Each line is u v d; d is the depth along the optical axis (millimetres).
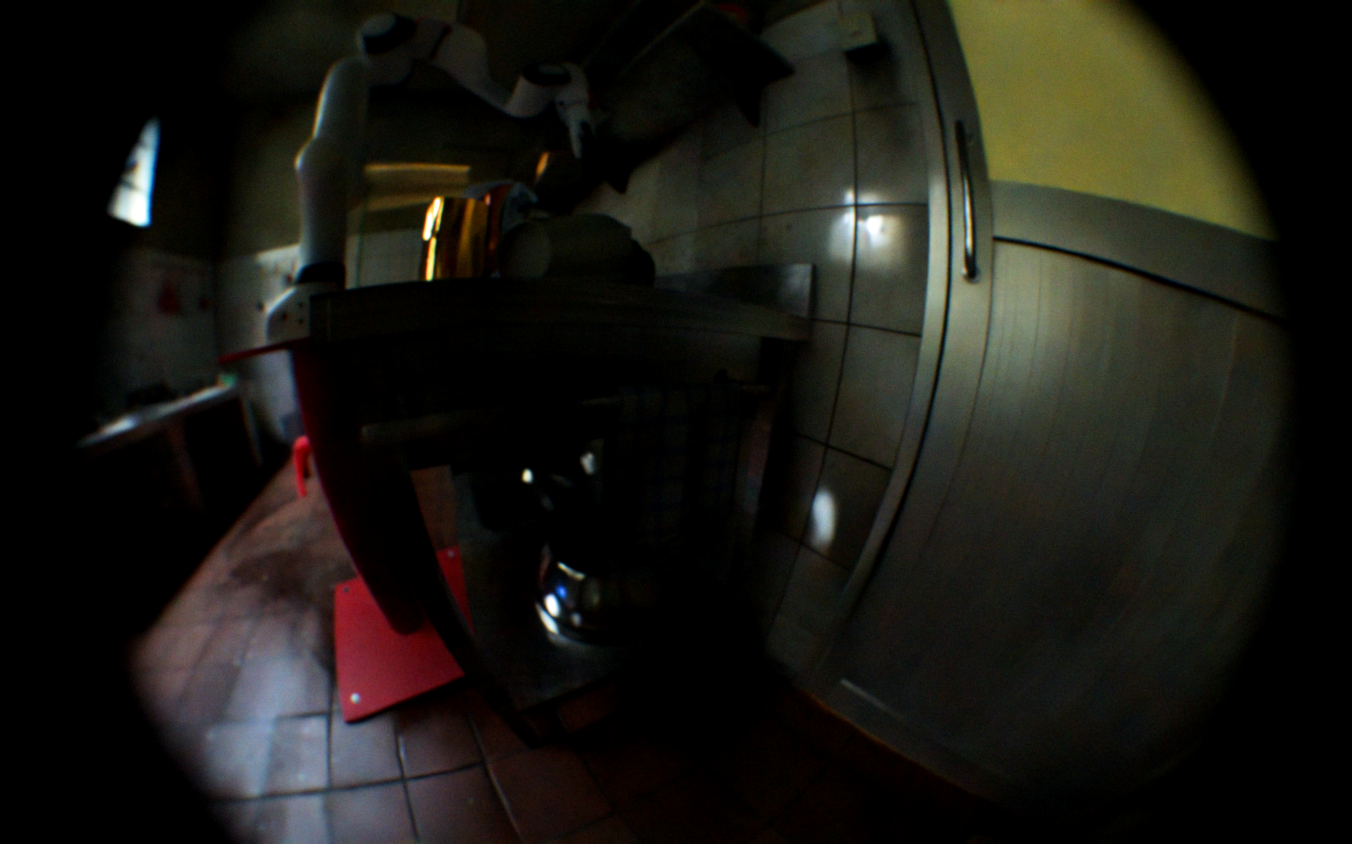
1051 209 158
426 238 205
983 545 316
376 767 180
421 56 184
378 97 729
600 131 627
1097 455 177
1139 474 123
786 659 620
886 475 427
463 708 415
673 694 583
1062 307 194
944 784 254
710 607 640
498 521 824
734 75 375
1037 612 230
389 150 1074
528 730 364
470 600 535
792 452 562
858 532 472
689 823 284
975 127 187
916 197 302
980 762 220
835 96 321
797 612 587
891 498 419
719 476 343
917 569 402
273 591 351
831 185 397
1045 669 193
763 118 445
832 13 221
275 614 301
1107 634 124
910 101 236
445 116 1225
